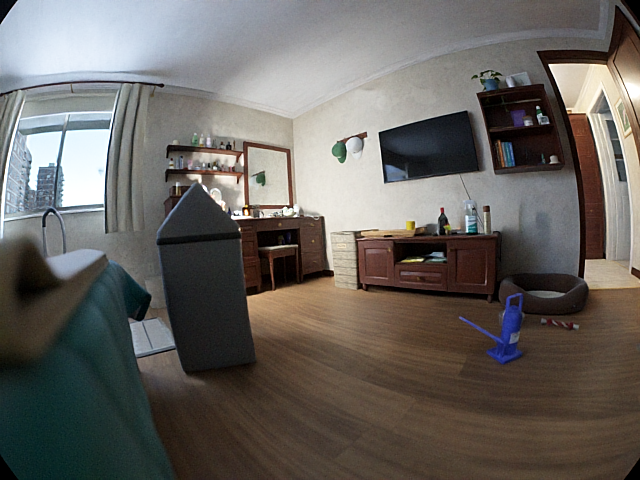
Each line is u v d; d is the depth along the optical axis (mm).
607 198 1486
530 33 976
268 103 2874
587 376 388
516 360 721
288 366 1005
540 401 436
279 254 2521
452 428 498
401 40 1655
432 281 1733
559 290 1169
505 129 1345
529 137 1339
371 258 2119
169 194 2079
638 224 752
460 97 1711
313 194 3145
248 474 400
